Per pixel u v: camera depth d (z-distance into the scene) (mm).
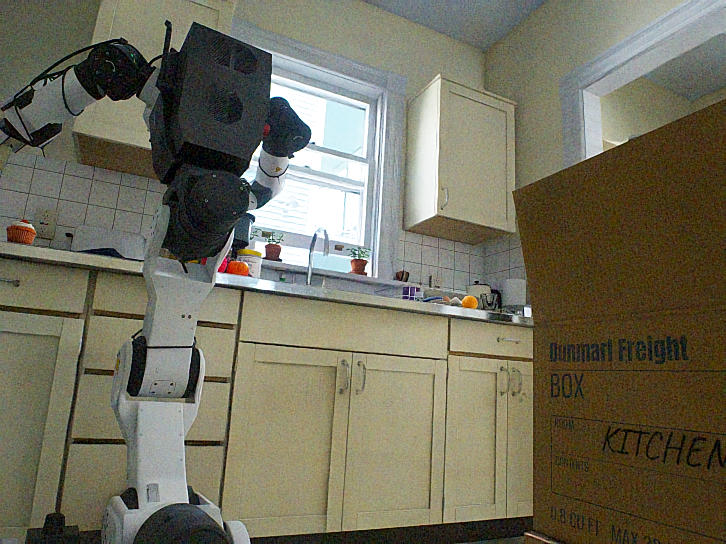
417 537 1854
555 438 710
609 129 3051
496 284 2759
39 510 1305
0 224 1884
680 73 3239
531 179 2636
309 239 2491
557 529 681
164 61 1147
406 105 2835
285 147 1378
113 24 1888
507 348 2084
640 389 602
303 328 1713
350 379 1764
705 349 539
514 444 2020
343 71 2662
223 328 1630
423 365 1894
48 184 1979
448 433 1893
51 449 1341
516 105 2831
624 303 637
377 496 1737
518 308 2275
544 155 2574
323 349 1761
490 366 2031
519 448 2037
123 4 1917
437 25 2979
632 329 624
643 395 597
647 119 3250
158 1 1980
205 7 2064
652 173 594
